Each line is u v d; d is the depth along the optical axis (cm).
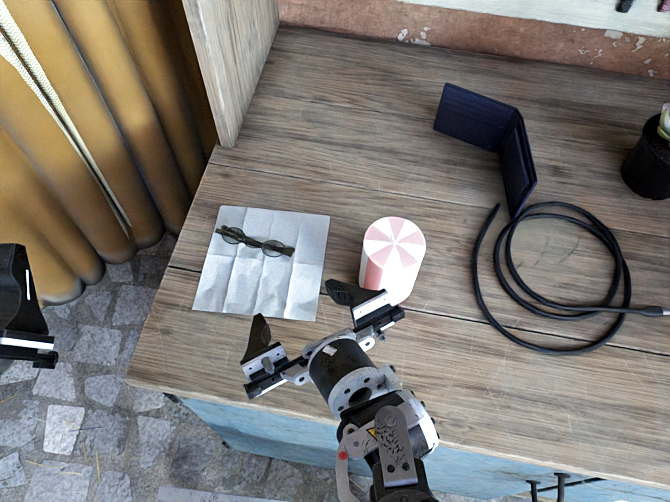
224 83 67.4
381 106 81.1
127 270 151.9
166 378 59.0
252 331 53.1
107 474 124.4
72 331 142.1
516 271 66.2
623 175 74.8
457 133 77.1
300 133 77.9
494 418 57.6
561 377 60.2
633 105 82.6
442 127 77.6
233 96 72.0
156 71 76.4
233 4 65.8
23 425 129.6
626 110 82.0
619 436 57.0
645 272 67.4
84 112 72.4
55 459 125.5
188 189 103.2
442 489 108.5
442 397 58.7
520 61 87.1
